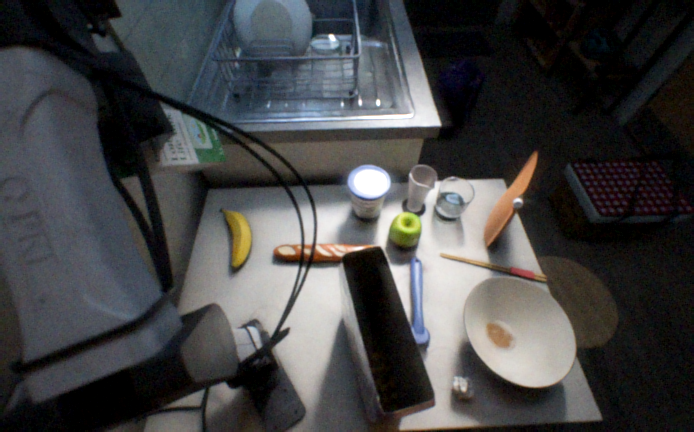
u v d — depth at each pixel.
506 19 2.767
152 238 0.260
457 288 0.670
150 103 0.357
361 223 0.763
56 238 0.162
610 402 1.182
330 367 0.585
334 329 0.624
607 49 1.926
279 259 0.710
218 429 0.532
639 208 1.361
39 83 0.163
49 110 0.166
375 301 0.583
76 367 0.163
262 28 0.741
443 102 1.790
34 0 0.171
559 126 2.048
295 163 0.795
